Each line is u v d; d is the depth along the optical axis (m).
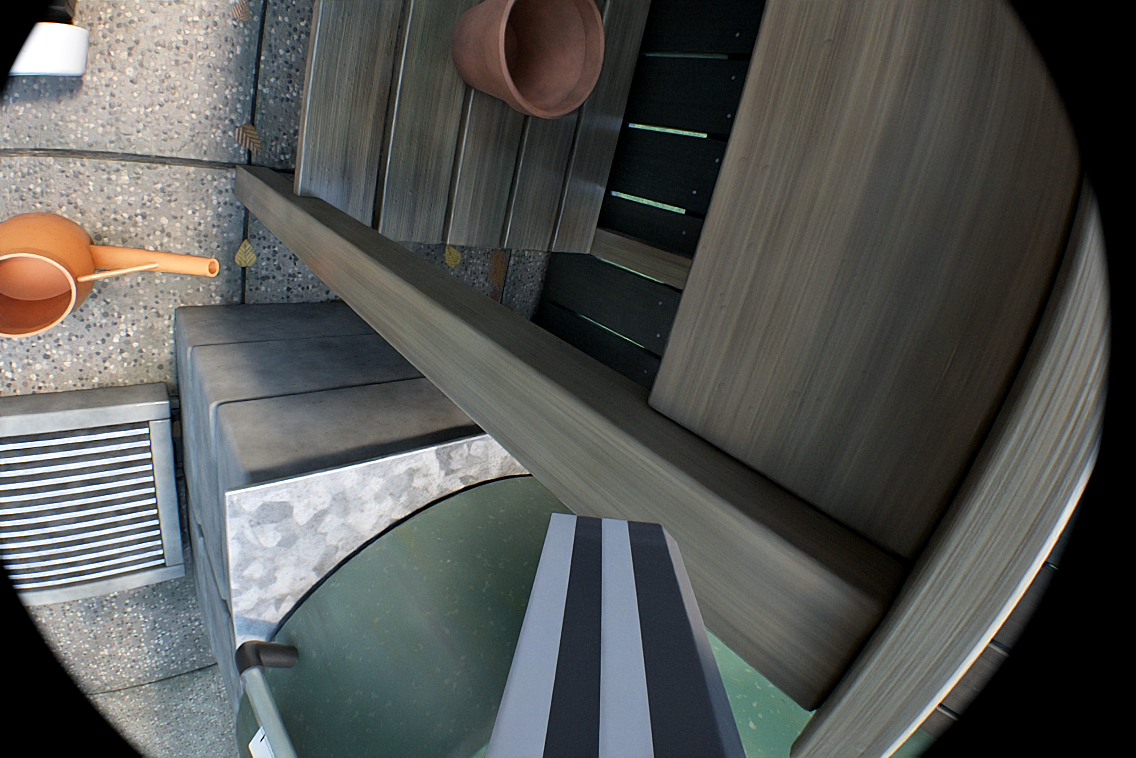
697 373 0.181
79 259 0.497
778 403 0.160
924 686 0.095
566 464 0.200
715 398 0.177
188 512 0.759
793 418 0.156
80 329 0.606
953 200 0.120
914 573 0.104
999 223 0.112
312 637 0.391
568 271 1.035
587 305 1.000
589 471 0.190
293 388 0.537
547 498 0.517
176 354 0.701
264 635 0.418
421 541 0.441
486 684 0.324
